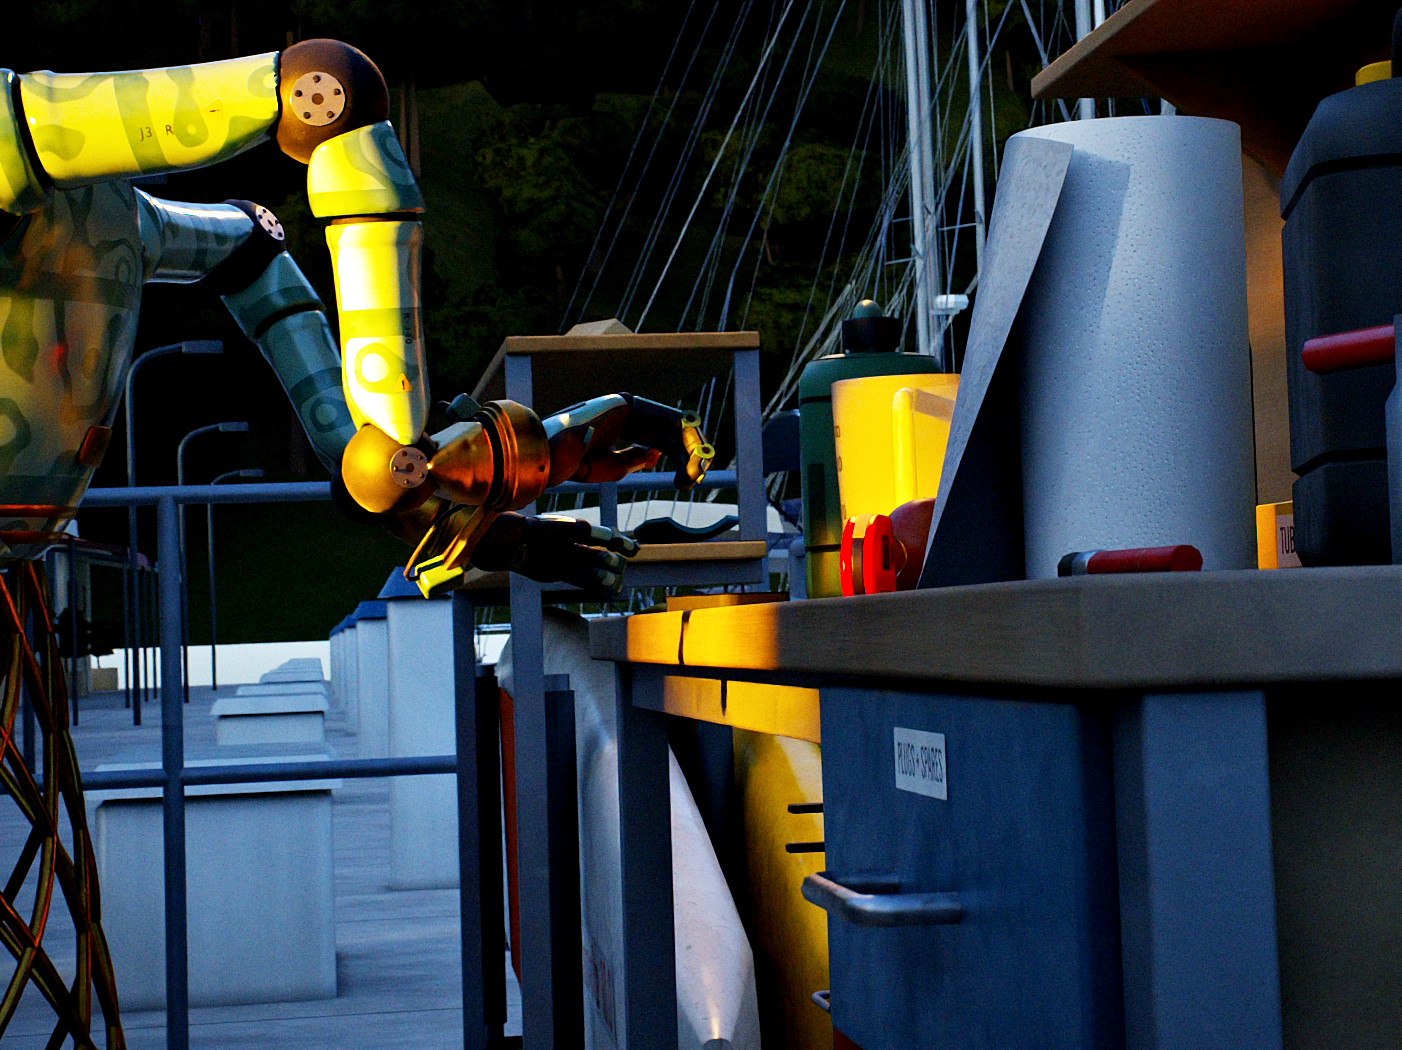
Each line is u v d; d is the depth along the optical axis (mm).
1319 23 2524
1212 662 980
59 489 2006
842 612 1415
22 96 1835
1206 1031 984
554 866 3884
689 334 3840
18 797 2133
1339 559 1305
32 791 1969
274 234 2436
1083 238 1586
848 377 2517
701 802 3927
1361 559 1294
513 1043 5527
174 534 6390
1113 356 1579
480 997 5478
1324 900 1032
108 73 1855
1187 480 1577
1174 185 1584
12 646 1987
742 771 3957
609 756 3797
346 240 1849
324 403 2406
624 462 1979
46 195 1856
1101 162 1584
